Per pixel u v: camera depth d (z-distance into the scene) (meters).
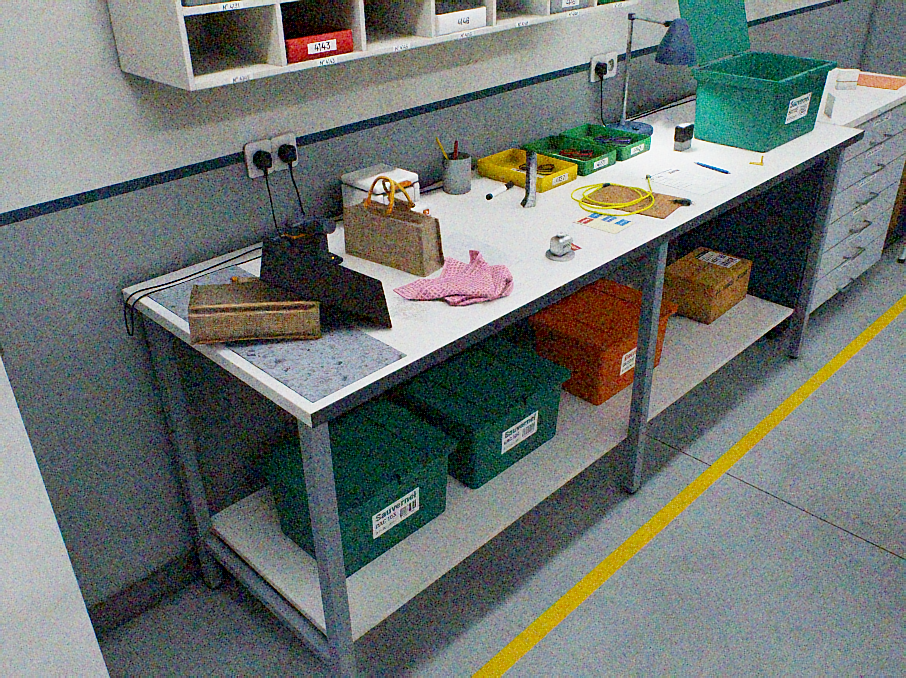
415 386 2.283
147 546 2.115
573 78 2.706
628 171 2.441
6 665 1.465
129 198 1.766
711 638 2.056
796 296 3.195
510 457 2.308
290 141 1.994
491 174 2.396
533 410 2.300
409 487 2.011
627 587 2.207
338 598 1.660
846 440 2.752
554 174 2.299
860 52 4.349
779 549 2.319
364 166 2.200
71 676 1.577
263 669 2.001
